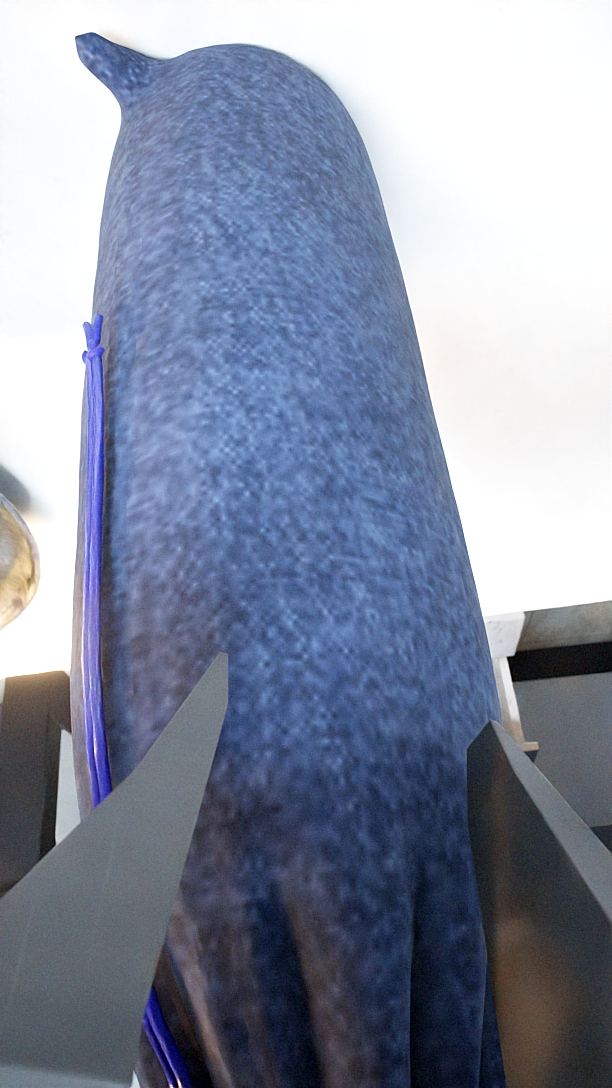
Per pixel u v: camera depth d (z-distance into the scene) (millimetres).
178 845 109
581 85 317
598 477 524
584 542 586
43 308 376
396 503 197
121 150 272
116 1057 83
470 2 289
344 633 170
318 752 156
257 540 176
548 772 2549
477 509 540
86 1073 81
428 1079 150
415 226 360
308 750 156
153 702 163
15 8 276
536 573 615
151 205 240
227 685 147
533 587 632
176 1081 145
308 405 199
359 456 198
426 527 201
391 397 217
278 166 247
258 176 242
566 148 337
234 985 145
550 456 502
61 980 87
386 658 171
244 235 226
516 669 2717
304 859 149
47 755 1603
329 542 180
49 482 475
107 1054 83
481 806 161
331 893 147
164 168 246
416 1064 152
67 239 349
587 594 649
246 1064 143
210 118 256
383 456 203
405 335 244
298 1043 146
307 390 202
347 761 157
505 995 145
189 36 289
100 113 307
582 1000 127
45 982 86
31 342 391
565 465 511
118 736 165
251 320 209
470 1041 151
